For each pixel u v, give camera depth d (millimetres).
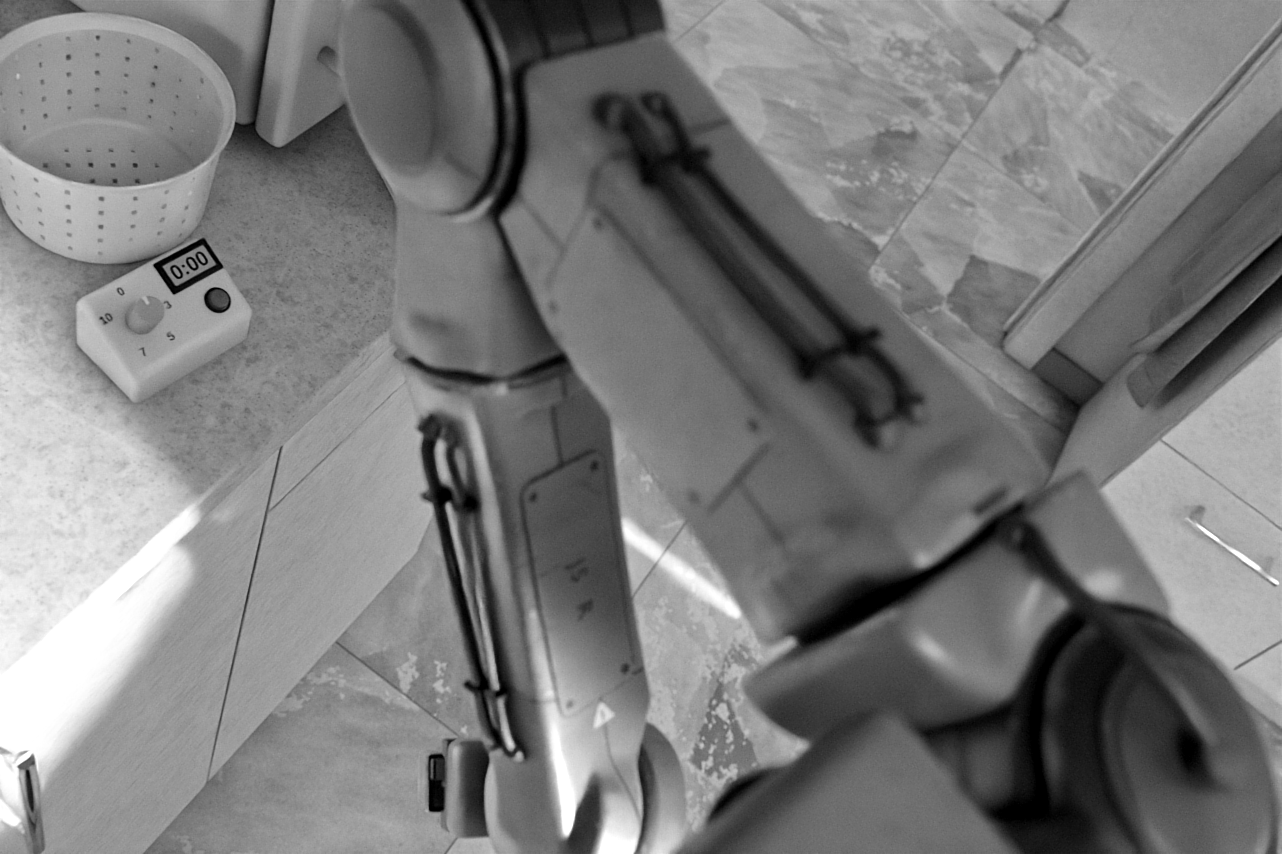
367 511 1238
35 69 786
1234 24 3652
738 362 351
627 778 553
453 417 474
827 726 360
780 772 261
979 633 324
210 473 735
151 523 706
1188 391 1874
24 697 732
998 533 337
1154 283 2217
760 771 319
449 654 1706
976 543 340
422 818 1571
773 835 243
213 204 845
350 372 821
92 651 788
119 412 736
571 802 539
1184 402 1856
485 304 440
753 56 2706
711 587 1913
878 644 323
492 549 496
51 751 841
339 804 1545
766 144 2552
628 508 1941
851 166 2610
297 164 890
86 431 722
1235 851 315
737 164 386
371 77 401
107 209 739
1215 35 3564
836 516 341
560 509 497
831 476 338
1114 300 2277
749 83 2647
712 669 1834
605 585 524
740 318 351
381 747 1603
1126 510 1964
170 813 1333
